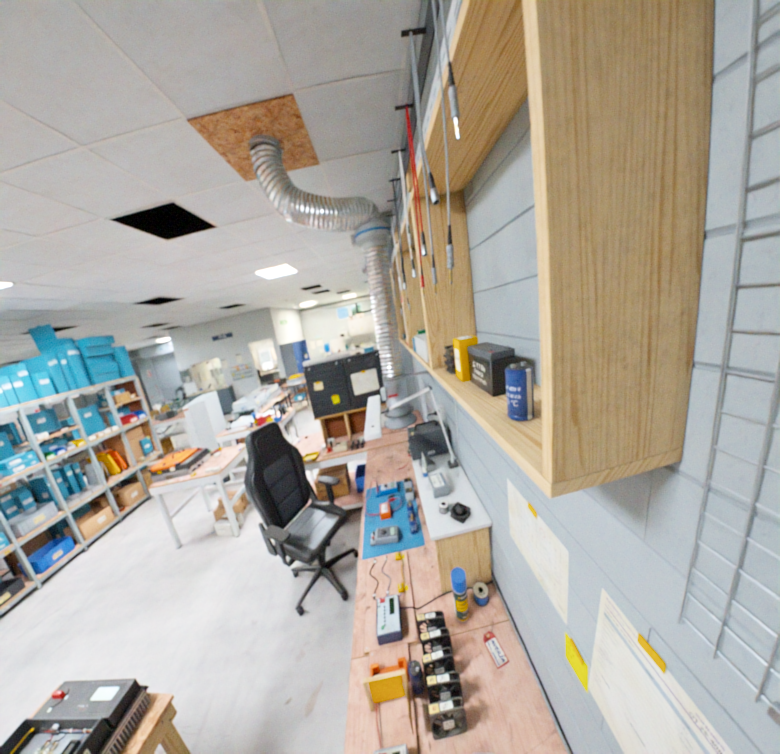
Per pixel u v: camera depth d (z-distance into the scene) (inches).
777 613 8.74
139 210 68.48
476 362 25.46
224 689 61.69
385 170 80.44
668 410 11.10
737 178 8.33
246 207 82.98
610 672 18.37
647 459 11.56
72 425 126.82
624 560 16.08
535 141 8.89
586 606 20.54
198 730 54.82
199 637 75.05
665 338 10.36
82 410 138.69
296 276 199.58
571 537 21.55
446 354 34.13
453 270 34.83
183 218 78.79
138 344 390.06
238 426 163.95
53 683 67.61
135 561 111.02
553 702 28.54
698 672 11.96
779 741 8.88
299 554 72.02
